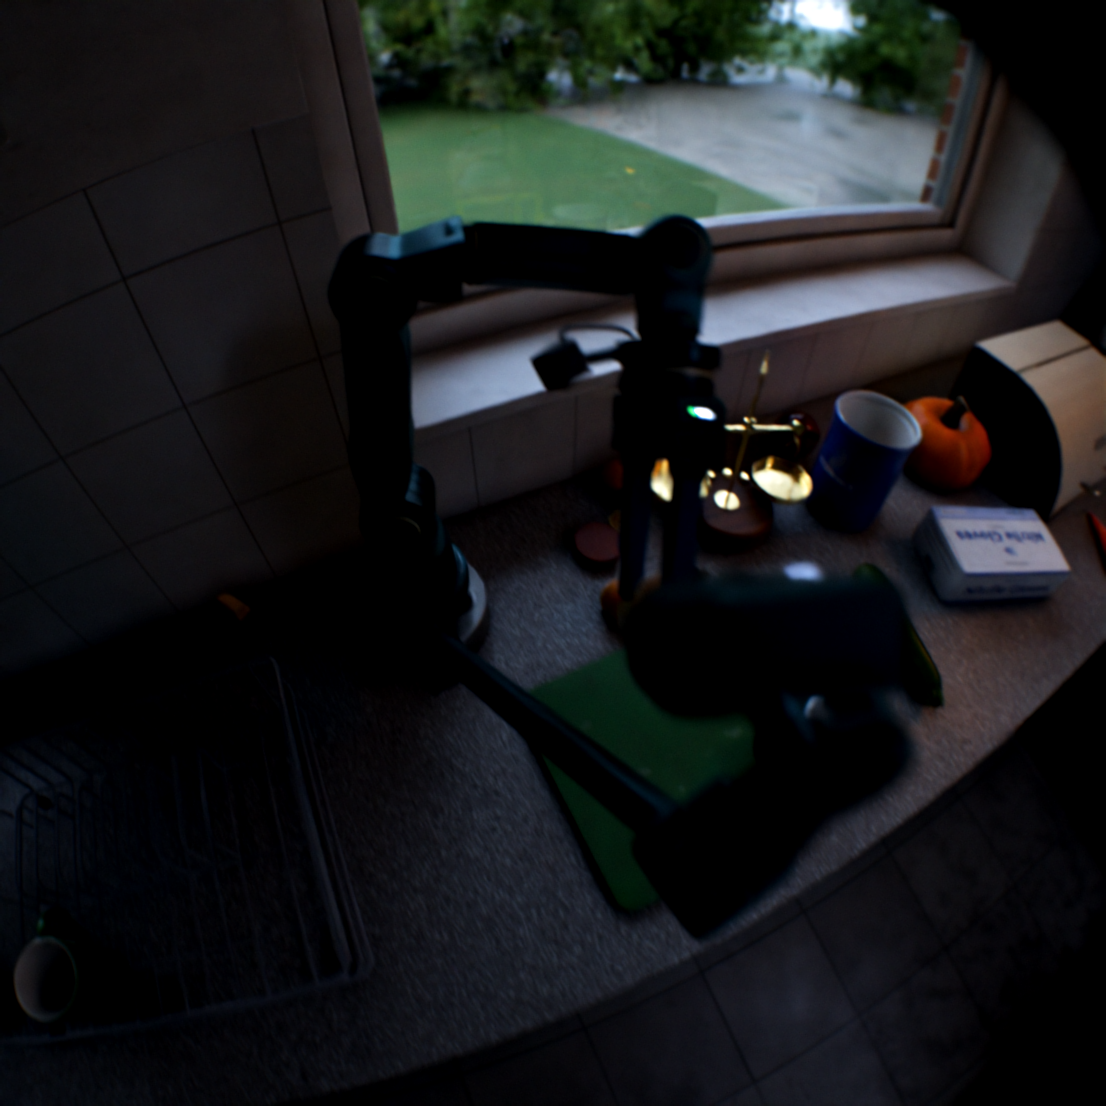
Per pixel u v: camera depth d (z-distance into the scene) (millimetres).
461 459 752
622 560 418
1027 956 917
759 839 168
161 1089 414
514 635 699
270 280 500
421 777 604
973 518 631
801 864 487
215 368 546
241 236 459
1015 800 1166
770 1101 896
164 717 682
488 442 746
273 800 581
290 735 516
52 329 449
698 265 319
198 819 596
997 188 790
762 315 782
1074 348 676
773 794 157
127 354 498
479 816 571
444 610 620
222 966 494
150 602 742
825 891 1167
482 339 799
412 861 549
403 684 676
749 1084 931
